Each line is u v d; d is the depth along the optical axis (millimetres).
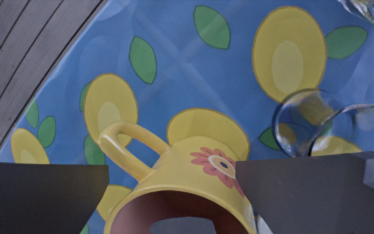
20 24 1060
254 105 182
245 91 181
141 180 124
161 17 185
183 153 145
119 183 223
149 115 203
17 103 1149
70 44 1016
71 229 77
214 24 177
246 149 189
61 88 217
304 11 161
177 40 185
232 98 184
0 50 1118
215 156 146
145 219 157
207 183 105
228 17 174
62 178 73
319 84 168
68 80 214
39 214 60
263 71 176
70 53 208
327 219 58
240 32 174
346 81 163
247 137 187
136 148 211
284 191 78
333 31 159
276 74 174
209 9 176
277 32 168
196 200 192
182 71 189
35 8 1025
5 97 1163
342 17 155
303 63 168
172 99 195
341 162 54
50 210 66
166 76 193
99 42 200
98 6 967
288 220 75
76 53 207
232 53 178
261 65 175
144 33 190
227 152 166
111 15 193
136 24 190
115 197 227
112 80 204
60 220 71
